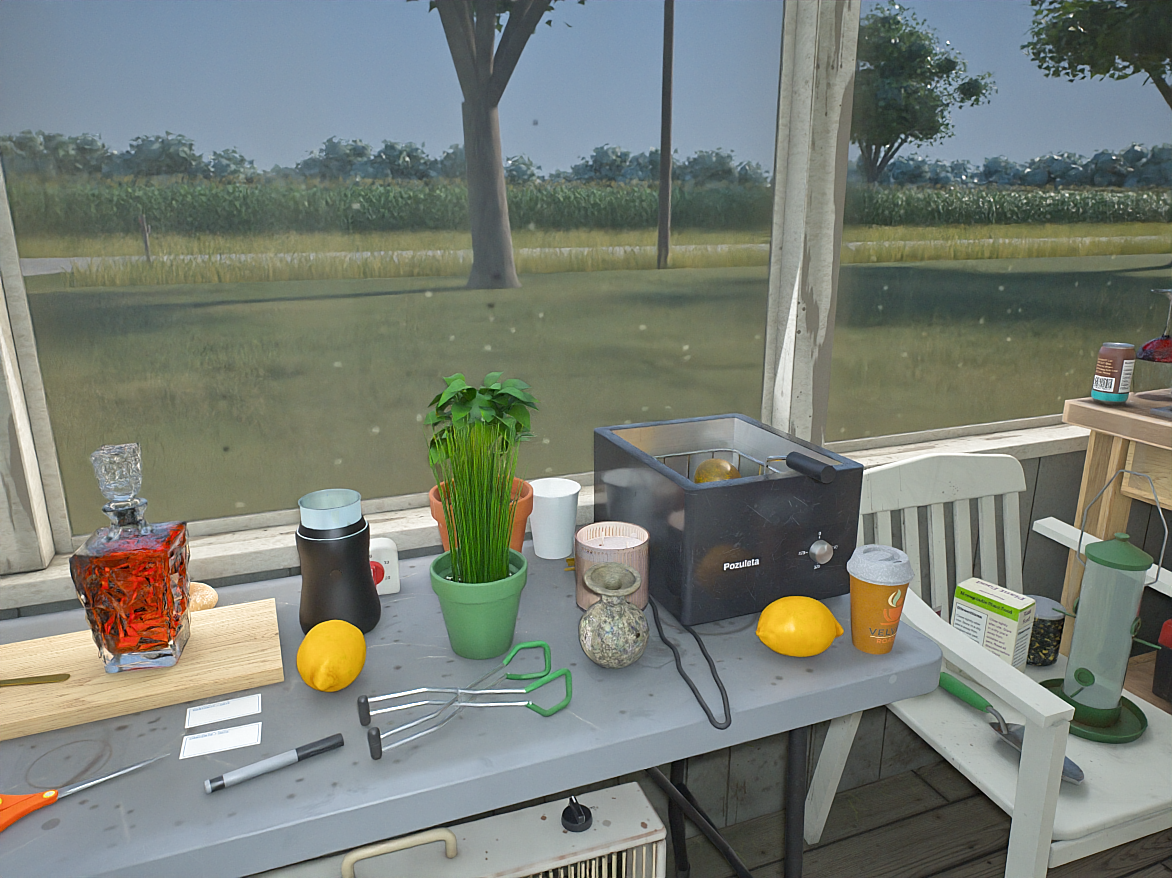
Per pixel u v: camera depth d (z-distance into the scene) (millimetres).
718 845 1288
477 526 936
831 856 1629
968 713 1383
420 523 1286
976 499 1726
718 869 1596
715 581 1021
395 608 1106
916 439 1723
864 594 963
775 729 903
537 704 888
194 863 693
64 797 749
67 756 805
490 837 988
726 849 1296
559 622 1066
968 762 1261
